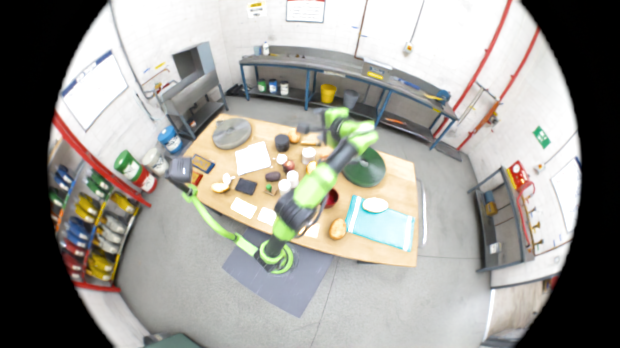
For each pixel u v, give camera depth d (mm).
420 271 1178
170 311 663
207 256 1127
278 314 930
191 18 1056
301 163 860
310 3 1301
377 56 1757
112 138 738
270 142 931
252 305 946
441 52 1275
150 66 931
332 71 1754
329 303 1026
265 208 696
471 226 1457
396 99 2226
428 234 1419
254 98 2612
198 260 1082
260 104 2496
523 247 466
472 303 795
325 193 253
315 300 1038
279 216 260
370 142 285
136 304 494
